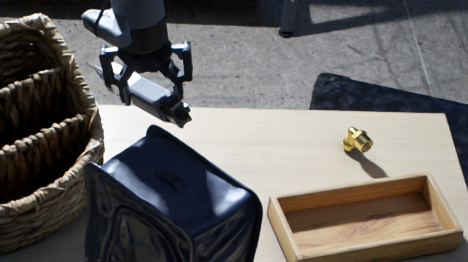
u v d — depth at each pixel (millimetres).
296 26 3590
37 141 1834
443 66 3549
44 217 1849
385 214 2017
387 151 2141
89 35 3438
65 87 1919
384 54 3552
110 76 1722
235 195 1559
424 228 2006
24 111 1884
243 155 2086
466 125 2846
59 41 1869
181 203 1543
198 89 3338
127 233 1609
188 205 1543
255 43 3510
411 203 2043
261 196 2024
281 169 2075
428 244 1952
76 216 1927
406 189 2048
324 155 2113
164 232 1535
